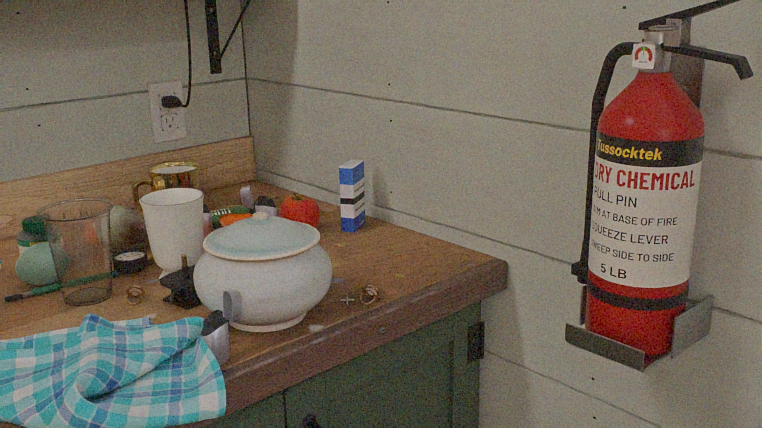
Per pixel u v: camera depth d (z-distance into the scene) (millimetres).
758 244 852
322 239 1232
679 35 778
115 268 1112
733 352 901
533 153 1056
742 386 902
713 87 851
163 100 1423
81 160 1359
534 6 1003
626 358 846
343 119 1348
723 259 886
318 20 1341
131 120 1407
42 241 1101
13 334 934
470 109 1124
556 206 1046
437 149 1192
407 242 1208
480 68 1093
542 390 1138
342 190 1244
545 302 1097
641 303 840
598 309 876
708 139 868
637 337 853
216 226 1295
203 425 814
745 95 827
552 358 1109
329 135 1388
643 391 1006
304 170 1470
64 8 1287
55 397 736
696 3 845
